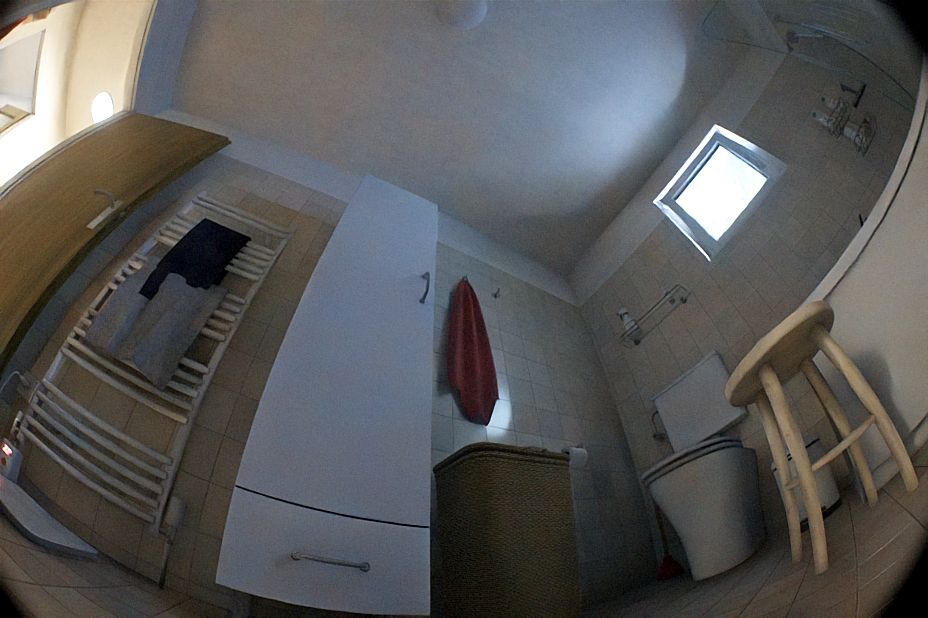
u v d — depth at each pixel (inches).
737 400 19.15
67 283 25.15
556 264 108.97
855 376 9.39
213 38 53.82
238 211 48.84
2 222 14.53
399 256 46.99
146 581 12.49
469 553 26.07
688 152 73.21
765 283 46.25
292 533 17.85
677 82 65.34
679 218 76.88
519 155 84.08
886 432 5.53
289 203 63.61
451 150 83.15
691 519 28.11
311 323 31.66
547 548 27.23
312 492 20.87
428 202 64.39
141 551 15.40
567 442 56.47
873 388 11.05
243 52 58.94
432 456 42.31
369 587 17.43
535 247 104.40
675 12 50.99
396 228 51.77
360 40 61.94
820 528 6.61
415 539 21.91
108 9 30.99
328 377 28.65
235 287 43.72
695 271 64.06
